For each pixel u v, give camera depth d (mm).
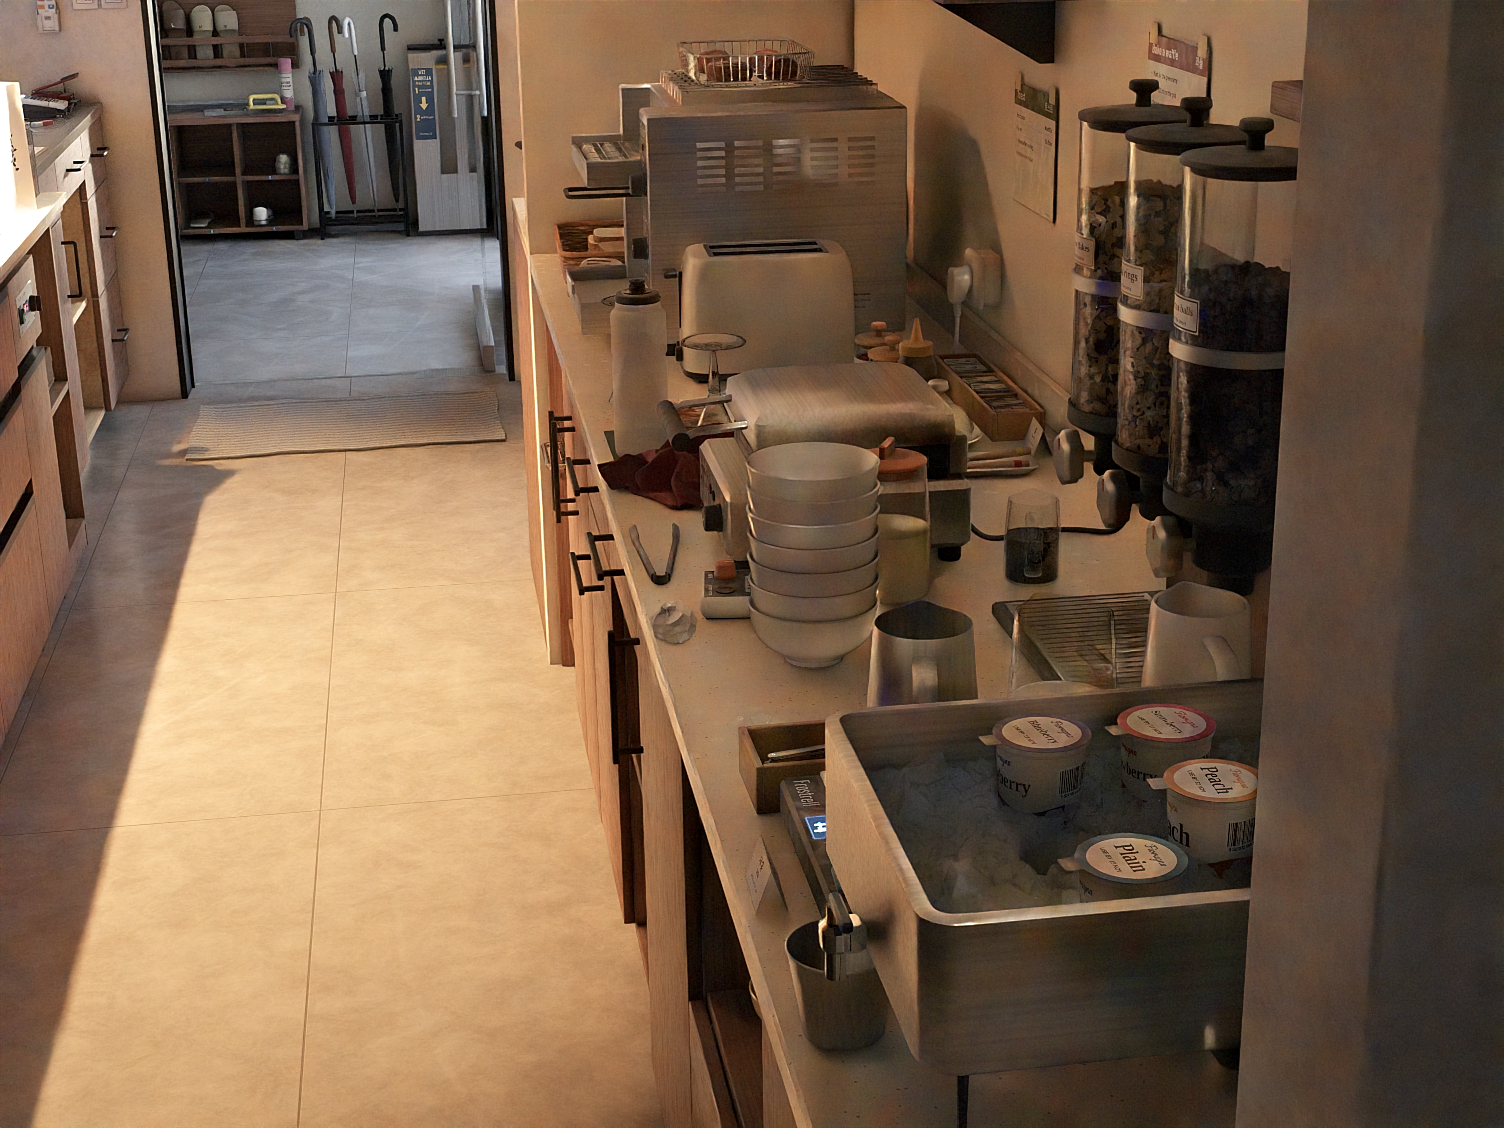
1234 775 1441
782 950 1671
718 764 2000
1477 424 486
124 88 6513
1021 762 1492
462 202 9432
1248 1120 620
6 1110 3062
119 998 3349
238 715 4403
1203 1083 1488
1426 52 469
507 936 3516
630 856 3296
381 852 3809
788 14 4284
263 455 6192
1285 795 576
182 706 4453
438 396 6788
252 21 9350
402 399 6758
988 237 3399
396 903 3629
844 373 2615
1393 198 489
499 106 6699
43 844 3859
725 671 2217
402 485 5908
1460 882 524
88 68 6479
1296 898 573
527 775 4106
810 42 4308
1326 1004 558
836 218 3475
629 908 3324
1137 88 2115
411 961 3444
